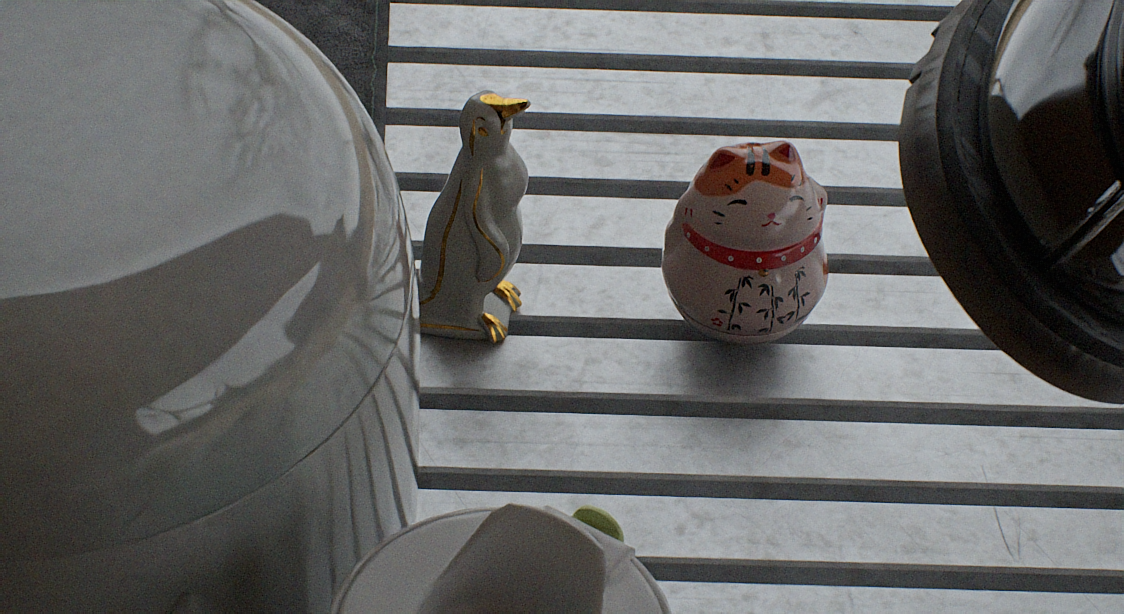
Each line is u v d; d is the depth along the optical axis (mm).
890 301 1062
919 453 1007
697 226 1004
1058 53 691
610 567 692
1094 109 679
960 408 1026
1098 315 676
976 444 1011
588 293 1058
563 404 1024
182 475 686
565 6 1188
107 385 673
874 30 1176
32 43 748
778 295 1007
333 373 710
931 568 971
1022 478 1001
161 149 721
